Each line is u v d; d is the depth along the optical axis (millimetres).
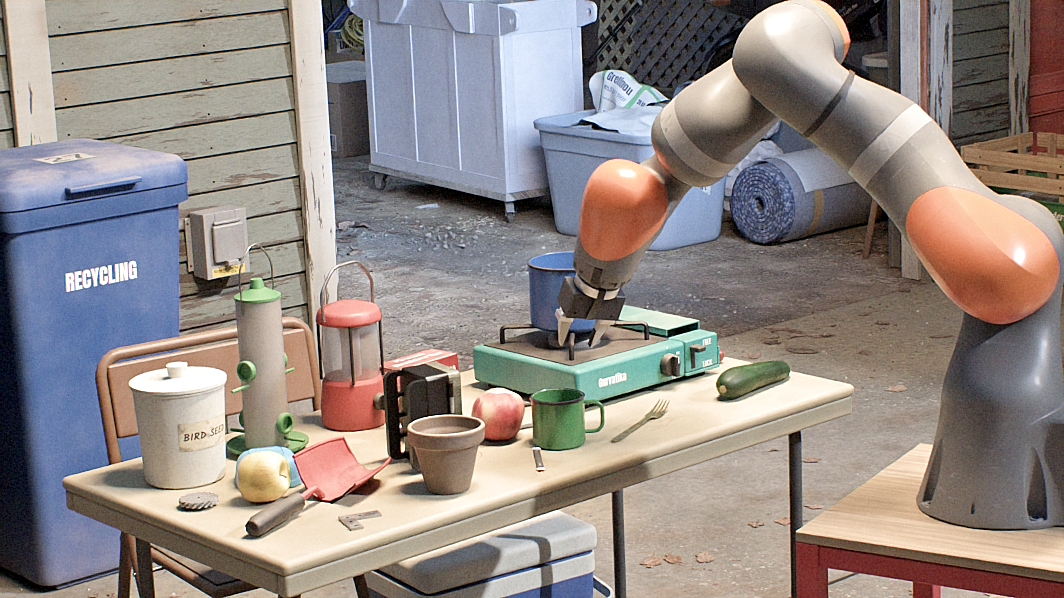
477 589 4225
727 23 12492
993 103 7857
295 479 3388
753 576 5000
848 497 3274
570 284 3504
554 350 3820
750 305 7541
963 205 3048
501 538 4311
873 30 11735
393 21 9562
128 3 5588
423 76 9481
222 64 5791
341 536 3155
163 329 5113
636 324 3858
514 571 4289
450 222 9192
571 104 9196
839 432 6056
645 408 3727
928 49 7602
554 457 3479
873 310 7398
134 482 3445
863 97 3114
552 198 8822
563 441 3507
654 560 5123
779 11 3151
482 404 3546
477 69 9121
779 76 3105
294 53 5904
